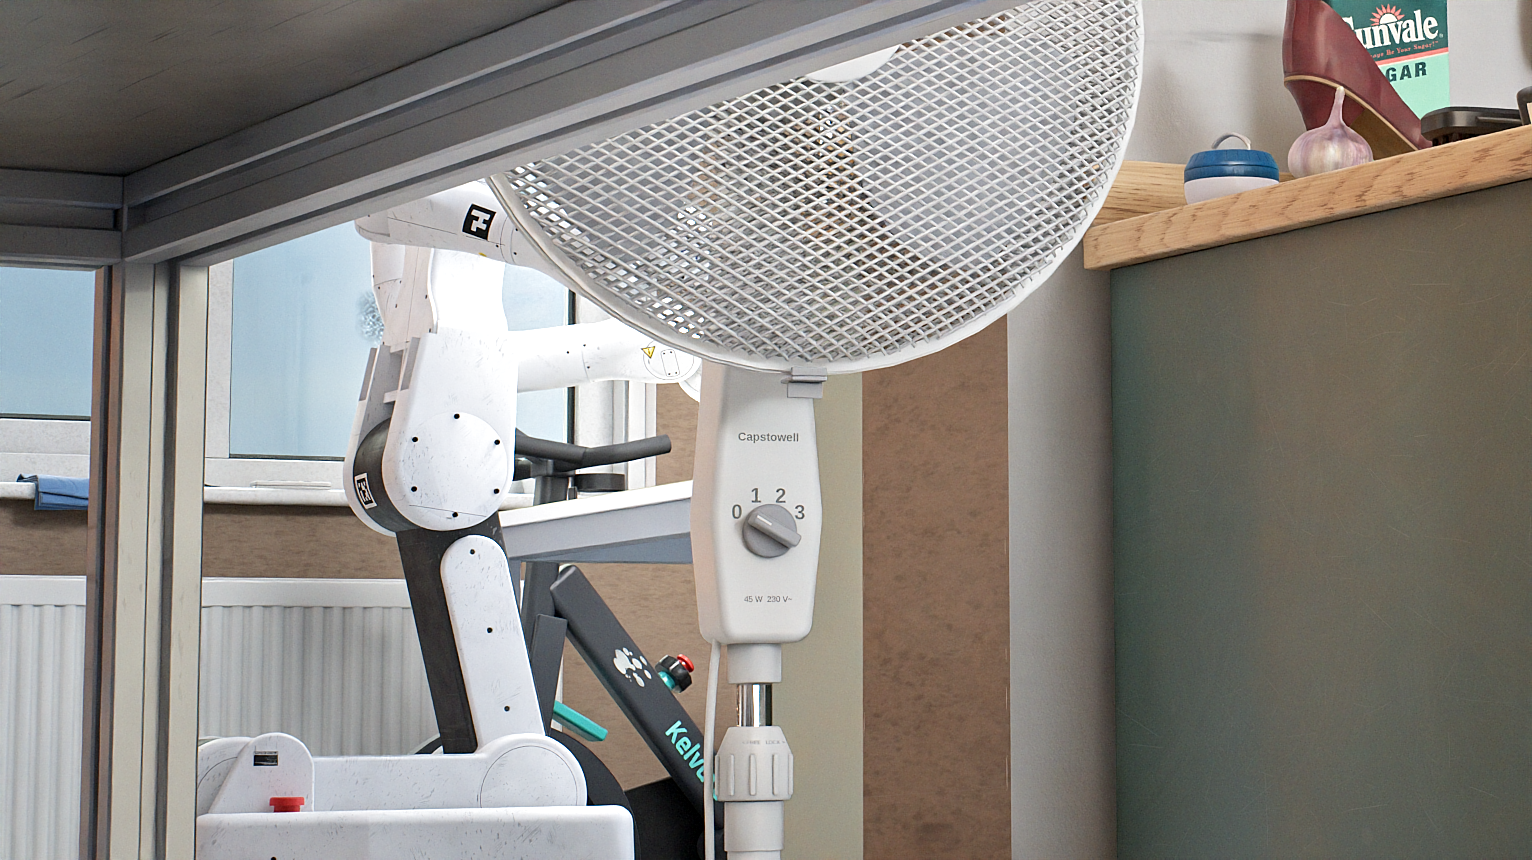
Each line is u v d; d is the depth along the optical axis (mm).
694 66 1479
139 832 1957
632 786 6870
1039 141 2511
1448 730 2494
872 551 3000
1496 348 2481
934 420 2935
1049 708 2831
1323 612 2617
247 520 6564
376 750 6532
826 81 2390
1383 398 2578
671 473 6991
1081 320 2891
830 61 1470
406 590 6597
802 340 2389
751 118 2369
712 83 1526
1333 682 2601
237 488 6531
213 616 6415
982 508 2867
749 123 2500
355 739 6515
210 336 6753
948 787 2879
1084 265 2871
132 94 1770
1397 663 2544
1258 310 2706
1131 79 2503
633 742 6882
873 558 2998
